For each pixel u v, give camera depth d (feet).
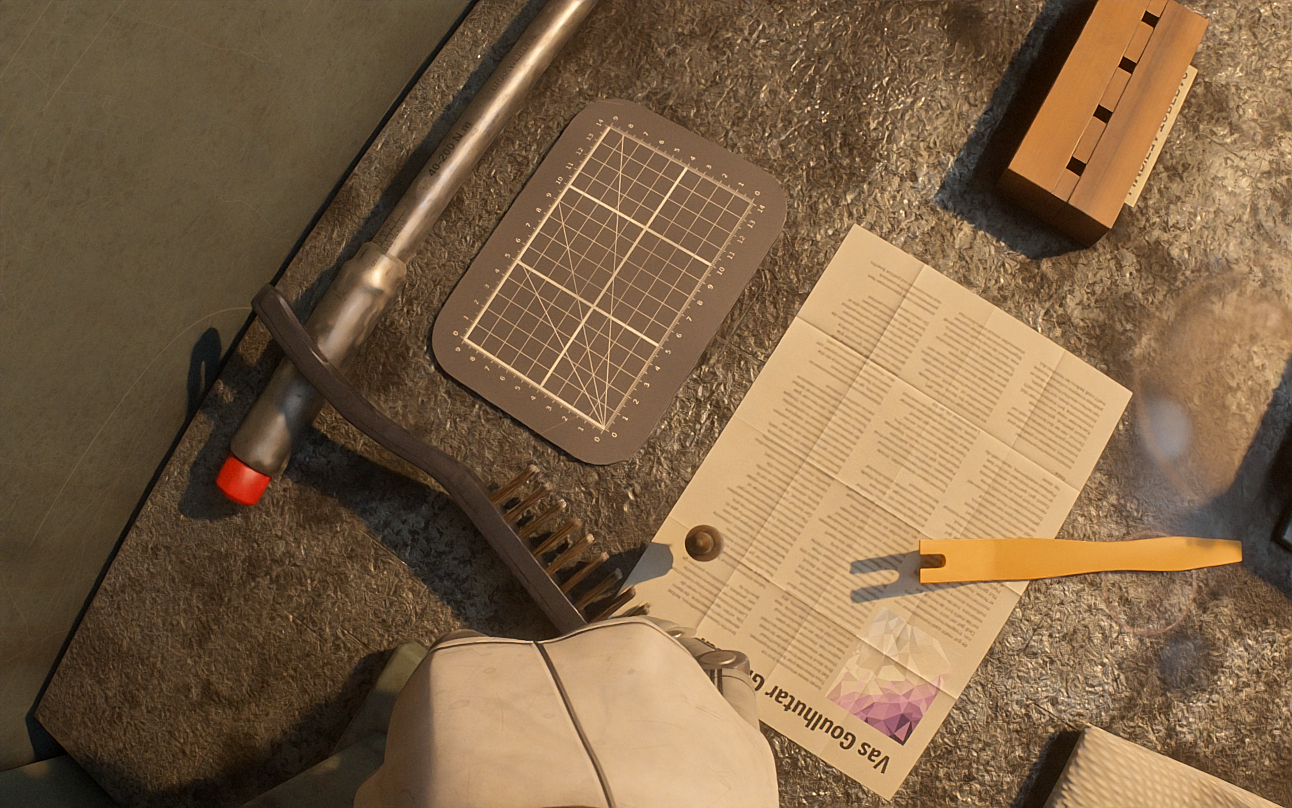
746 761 0.536
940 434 1.356
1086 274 1.363
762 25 1.510
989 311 1.375
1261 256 1.324
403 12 1.489
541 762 0.471
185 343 1.471
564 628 1.291
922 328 1.385
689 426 1.413
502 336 1.470
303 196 1.549
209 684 1.456
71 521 1.415
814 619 1.338
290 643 1.447
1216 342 1.315
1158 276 1.345
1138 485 1.300
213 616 1.475
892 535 1.342
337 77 1.441
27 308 1.104
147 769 1.447
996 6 1.458
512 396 1.451
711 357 1.426
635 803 0.458
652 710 0.525
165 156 1.196
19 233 1.027
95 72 1.000
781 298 1.426
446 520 1.443
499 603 1.409
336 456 1.488
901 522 1.343
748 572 1.363
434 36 1.612
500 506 1.367
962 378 1.364
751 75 1.497
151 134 1.147
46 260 1.093
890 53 1.469
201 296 1.445
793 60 1.491
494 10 1.590
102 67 1.005
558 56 1.554
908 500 1.347
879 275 1.408
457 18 1.640
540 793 0.455
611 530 1.404
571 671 0.552
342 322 1.417
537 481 1.433
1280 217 1.328
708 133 1.489
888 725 1.296
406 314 1.511
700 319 1.429
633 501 1.407
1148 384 1.322
